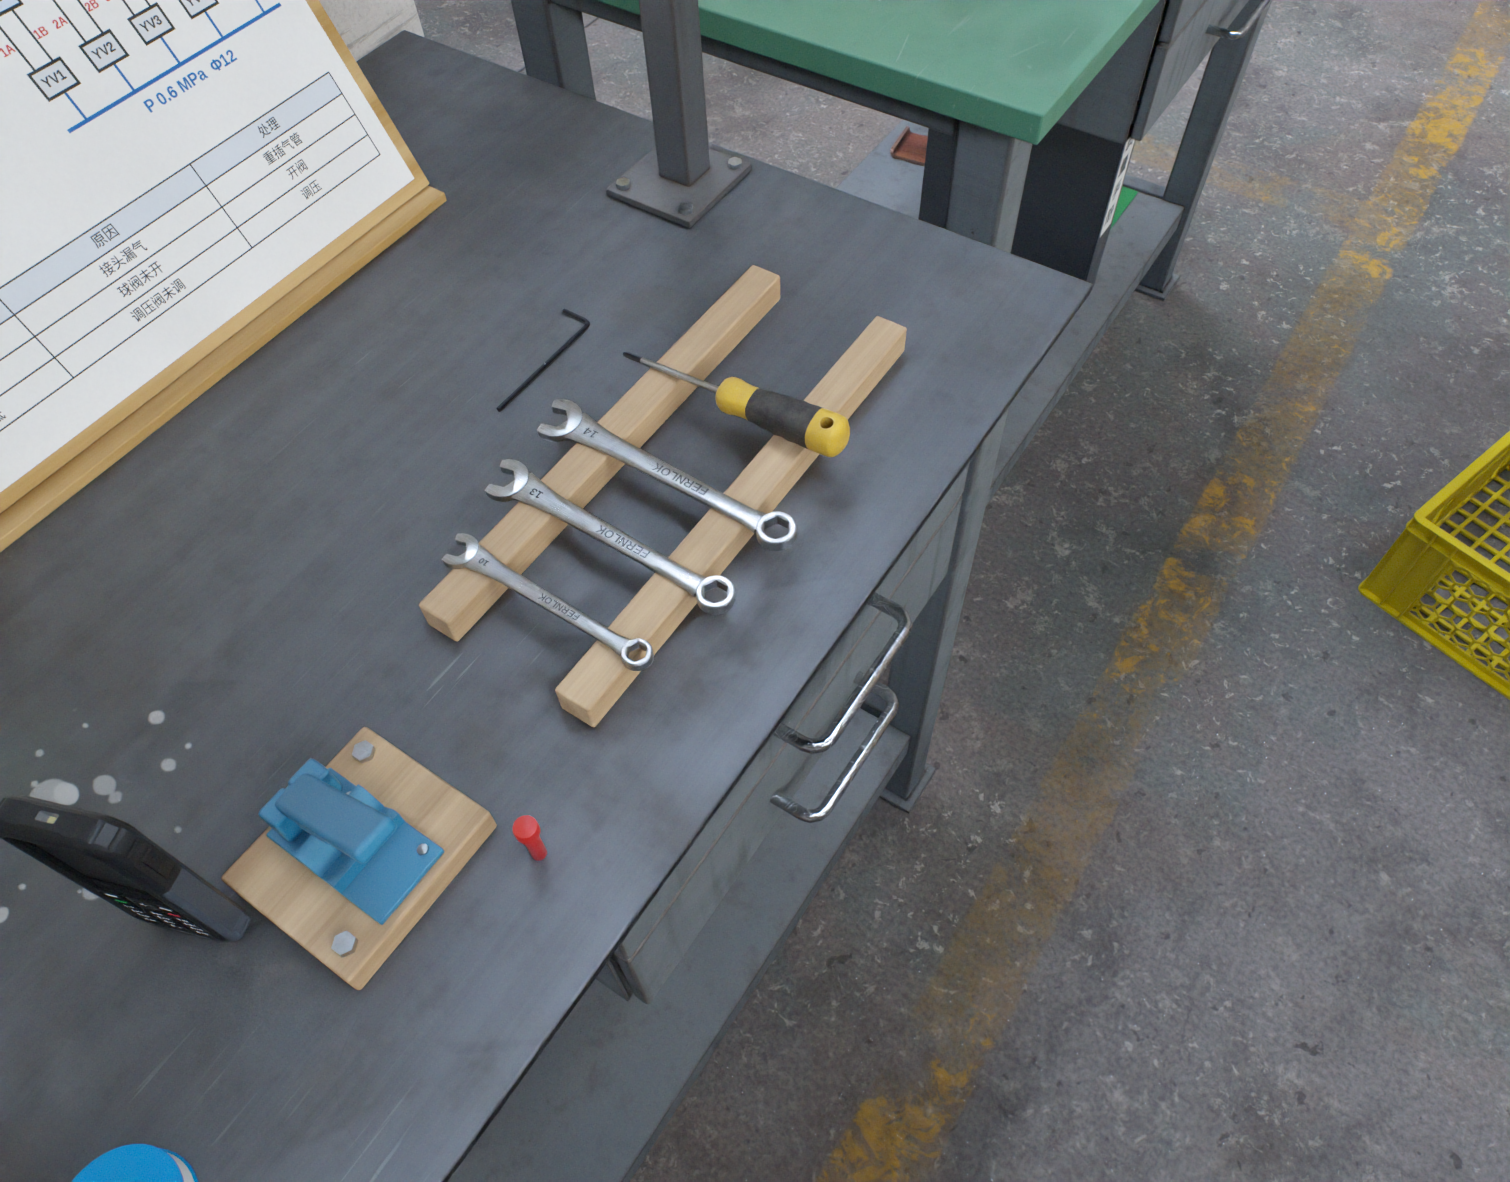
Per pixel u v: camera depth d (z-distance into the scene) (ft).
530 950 1.685
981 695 4.854
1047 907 4.304
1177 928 4.234
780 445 2.158
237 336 2.476
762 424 2.151
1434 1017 4.012
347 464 2.275
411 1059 1.601
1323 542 5.241
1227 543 5.263
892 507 2.148
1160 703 4.791
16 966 1.705
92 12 2.167
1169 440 5.648
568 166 2.831
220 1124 1.562
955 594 3.347
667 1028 3.546
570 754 1.873
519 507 2.097
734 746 1.869
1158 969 4.150
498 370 2.414
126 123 2.240
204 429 2.350
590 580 2.080
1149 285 6.266
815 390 2.239
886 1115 3.904
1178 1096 3.898
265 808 1.682
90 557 2.163
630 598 2.052
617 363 2.410
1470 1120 3.819
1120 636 4.994
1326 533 5.271
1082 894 4.327
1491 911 4.220
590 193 2.762
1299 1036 3.994
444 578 2.011
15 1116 1.582
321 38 2.499
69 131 2.170
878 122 7.351
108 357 2.286
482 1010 1.637
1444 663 4.841
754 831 2.594
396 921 1.660
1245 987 4.099
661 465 2.125
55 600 2.107
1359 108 7.201
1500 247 6.371
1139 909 4.283
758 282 2.436
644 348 2.433
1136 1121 3.858
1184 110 7.279
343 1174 1.519
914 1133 3.867
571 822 1.803
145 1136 1.558
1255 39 5.108
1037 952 4.207
